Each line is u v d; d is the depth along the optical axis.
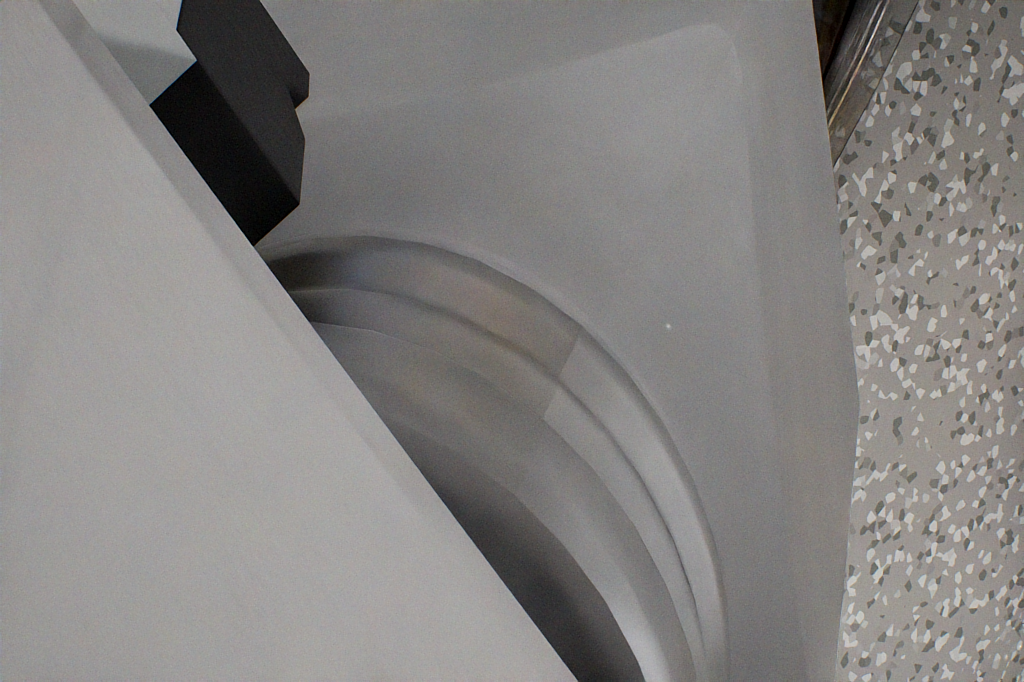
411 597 0.067
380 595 0.065
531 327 0.117
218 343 0.063
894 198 0.511
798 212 0.159
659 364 0.127
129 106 0.067
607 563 0.105
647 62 0.132
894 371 0.526
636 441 0.117
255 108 0.108
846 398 0.184
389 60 0.142
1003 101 0.517
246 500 0.060
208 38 0.106
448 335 0.112
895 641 0.552
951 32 0.504
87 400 0.055
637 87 0.132
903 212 0.513
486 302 0.117
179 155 0.070
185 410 0.059
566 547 0.104
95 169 0.062
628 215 0.128
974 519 0.552
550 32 0.140
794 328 0.149
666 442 0.119
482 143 0.129
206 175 0.106
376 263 0.117
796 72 0.168
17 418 0.051
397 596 0.066
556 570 0.103
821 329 0.168
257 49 0.112
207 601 0.055
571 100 0.130
